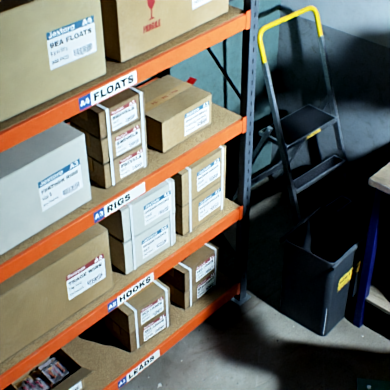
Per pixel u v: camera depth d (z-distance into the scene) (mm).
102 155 2794
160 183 3144
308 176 4011
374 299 3656
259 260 4183
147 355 3496
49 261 2821
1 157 2551
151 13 2664
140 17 2635
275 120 3783
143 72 2671
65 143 2613
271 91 3721
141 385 3520
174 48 2752
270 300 3940
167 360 3635
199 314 3694
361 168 4255
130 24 2611
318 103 4263
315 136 4392
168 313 3584
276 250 4246
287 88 4377
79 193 2770
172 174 3047
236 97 4189
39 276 2790
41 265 2805
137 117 2844
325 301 3595
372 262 3532
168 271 3648
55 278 2859
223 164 3398
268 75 3694
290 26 4156
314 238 3859
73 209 2781
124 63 2662
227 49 3949
